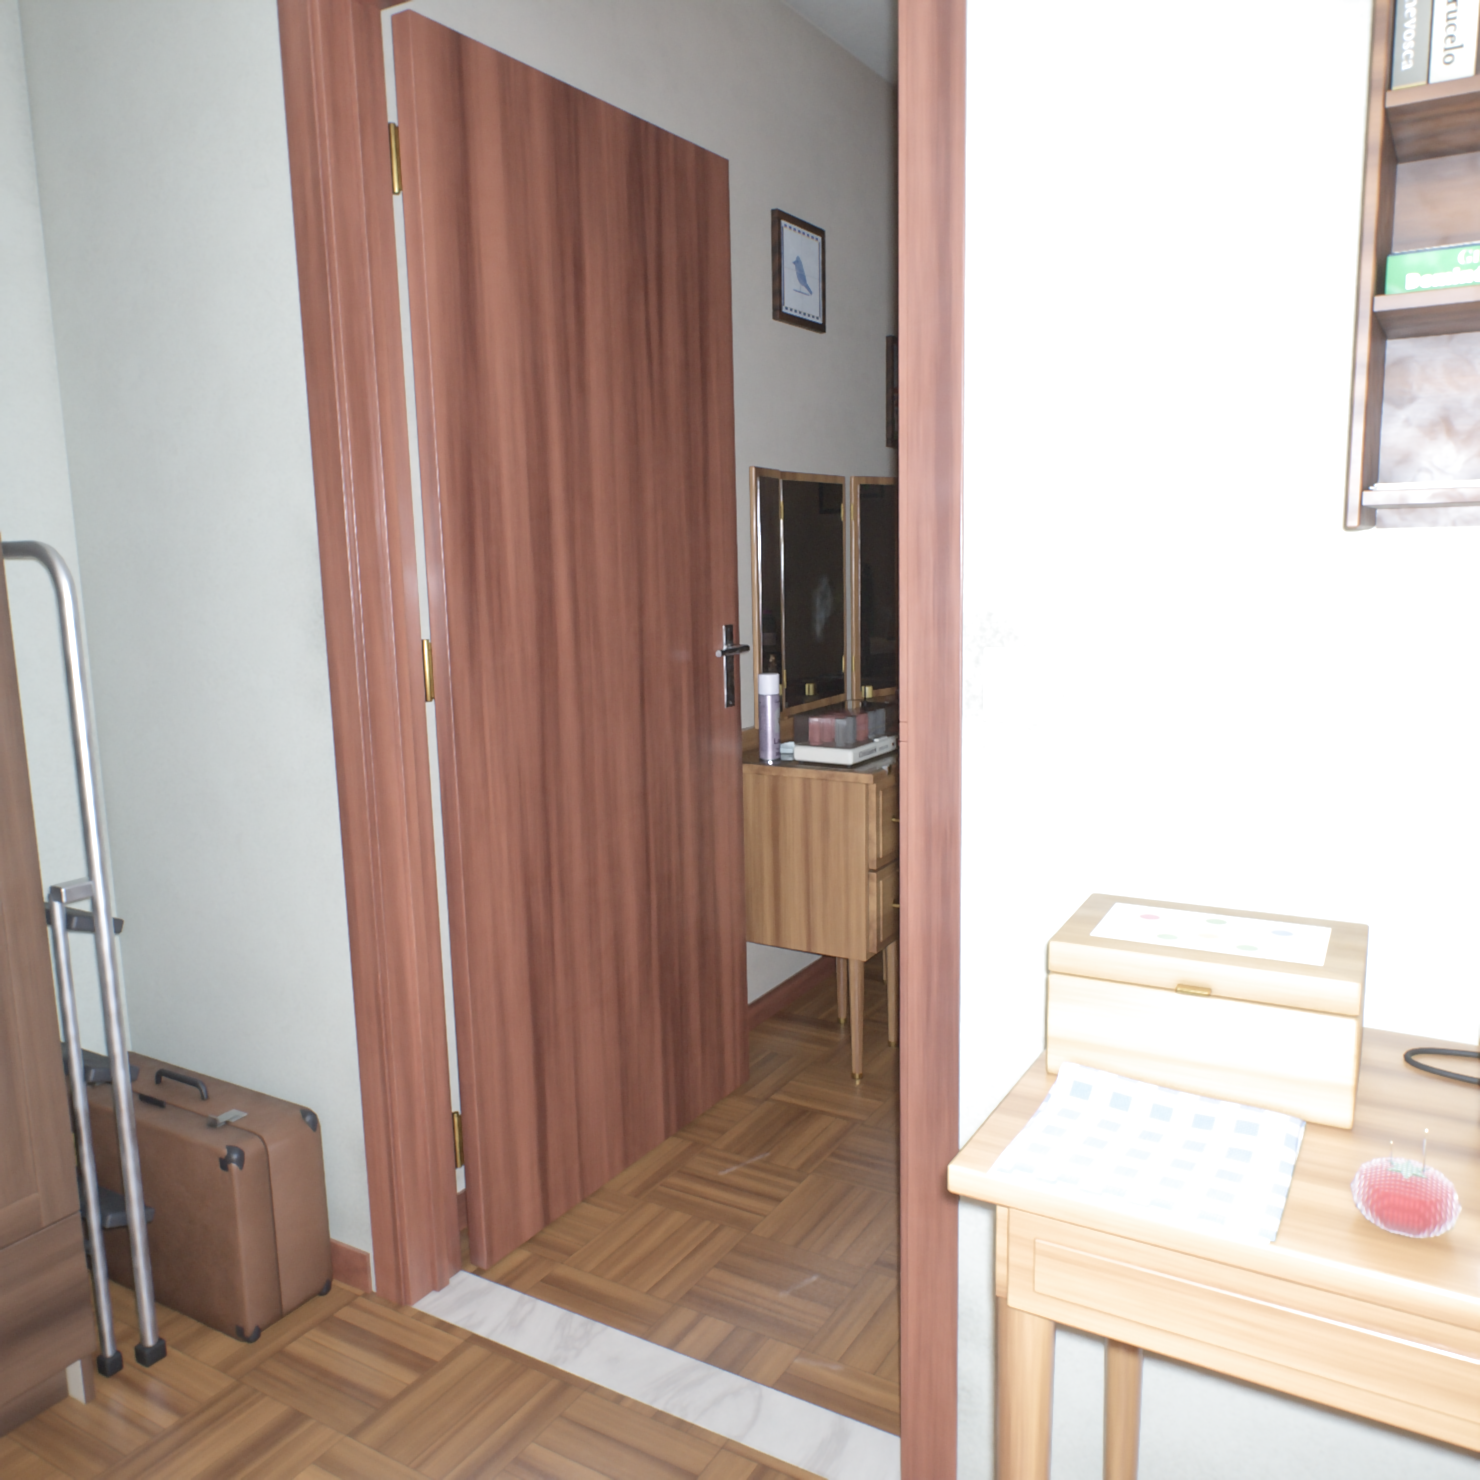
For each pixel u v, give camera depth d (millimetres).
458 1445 1709
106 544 2141
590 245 2164
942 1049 1441
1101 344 1236
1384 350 1086
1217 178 1159
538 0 2232
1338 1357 821
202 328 1928
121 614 2149
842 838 2744
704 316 2479
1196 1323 868
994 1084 1420
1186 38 1155
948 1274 1483
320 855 1972
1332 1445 1282
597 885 2303
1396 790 1159
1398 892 1172
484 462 1977
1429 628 1125
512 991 2119
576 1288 2065
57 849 2192
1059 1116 1007
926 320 1319
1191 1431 1360
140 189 1954
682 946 2563
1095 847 1317
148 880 2227
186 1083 2082
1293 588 1179
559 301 2105
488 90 1930
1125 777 1289
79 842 2227
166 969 2240
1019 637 1325
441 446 1896
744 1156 2499
